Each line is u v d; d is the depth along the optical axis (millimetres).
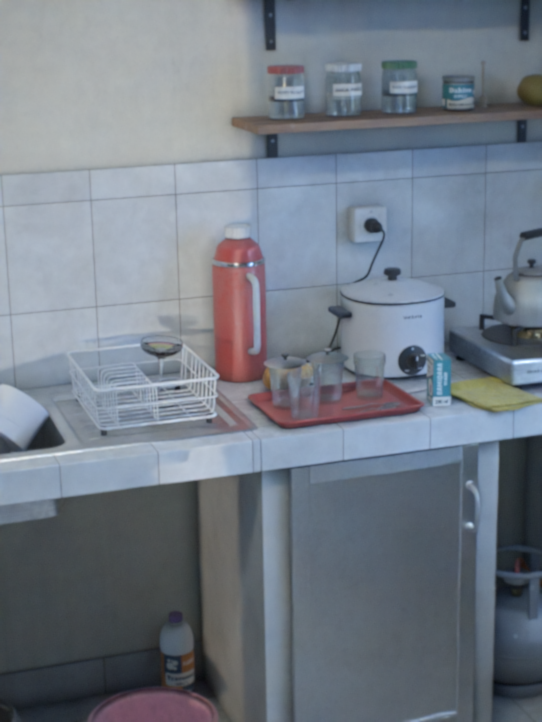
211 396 3049
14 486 2828
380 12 3419
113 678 3623
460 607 3249
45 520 3467
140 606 3605
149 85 3286
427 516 3171
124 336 3403
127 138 3300
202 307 3448
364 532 3129
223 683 3512
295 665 3148
